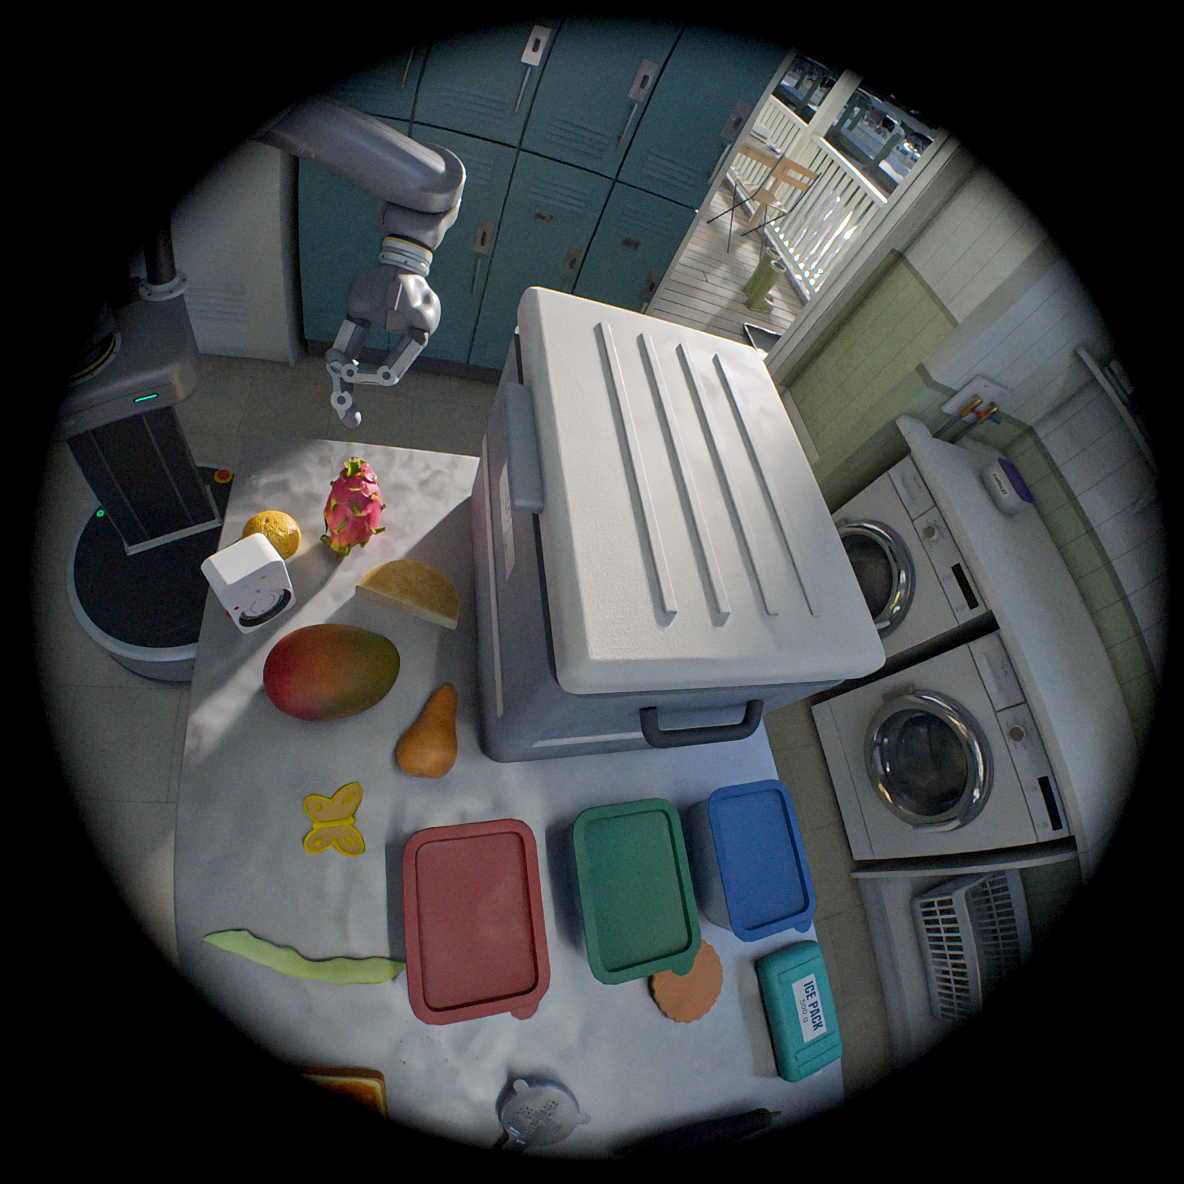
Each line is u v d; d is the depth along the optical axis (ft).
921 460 5.004
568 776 2.121
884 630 5.485
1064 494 5.345
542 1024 1.647
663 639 1.184
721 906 2.092
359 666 1.726
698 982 1.851
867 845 5.579
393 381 1.892
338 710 1.700
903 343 7.449
